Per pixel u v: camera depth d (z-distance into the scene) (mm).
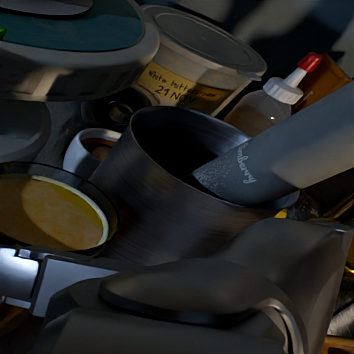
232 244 206
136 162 315
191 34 672
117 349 89
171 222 317
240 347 96
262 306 154
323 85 754
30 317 362
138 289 133
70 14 391
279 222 233
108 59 368
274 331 137
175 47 612
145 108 355
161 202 312
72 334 91
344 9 801
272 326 139
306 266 194
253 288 156
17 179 306
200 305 130
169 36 627
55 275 205
